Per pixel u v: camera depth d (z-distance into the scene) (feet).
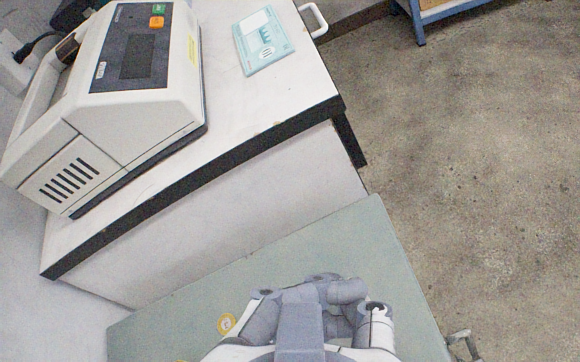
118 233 1.327
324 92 1.214
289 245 1.481
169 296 1.549
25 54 1.382
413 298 1.270
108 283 1.590
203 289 1.512
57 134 0.998
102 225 1.285
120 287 1.654
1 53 1.281
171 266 1.677
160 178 1.280
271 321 0.573
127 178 1.297
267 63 1.359
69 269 1.368
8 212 1.271
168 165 1.296
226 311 1.440
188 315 1.483
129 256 1.496
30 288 1.277
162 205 1.307
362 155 1.615
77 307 1.514
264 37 1.441
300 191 1.578
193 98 1.209
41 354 1.213
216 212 1.490
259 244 1.798
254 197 1.502
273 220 1.679
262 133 1.216
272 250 1.494
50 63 1.330
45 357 1.227
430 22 4.530
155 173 1.302
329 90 1.211
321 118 1.255
